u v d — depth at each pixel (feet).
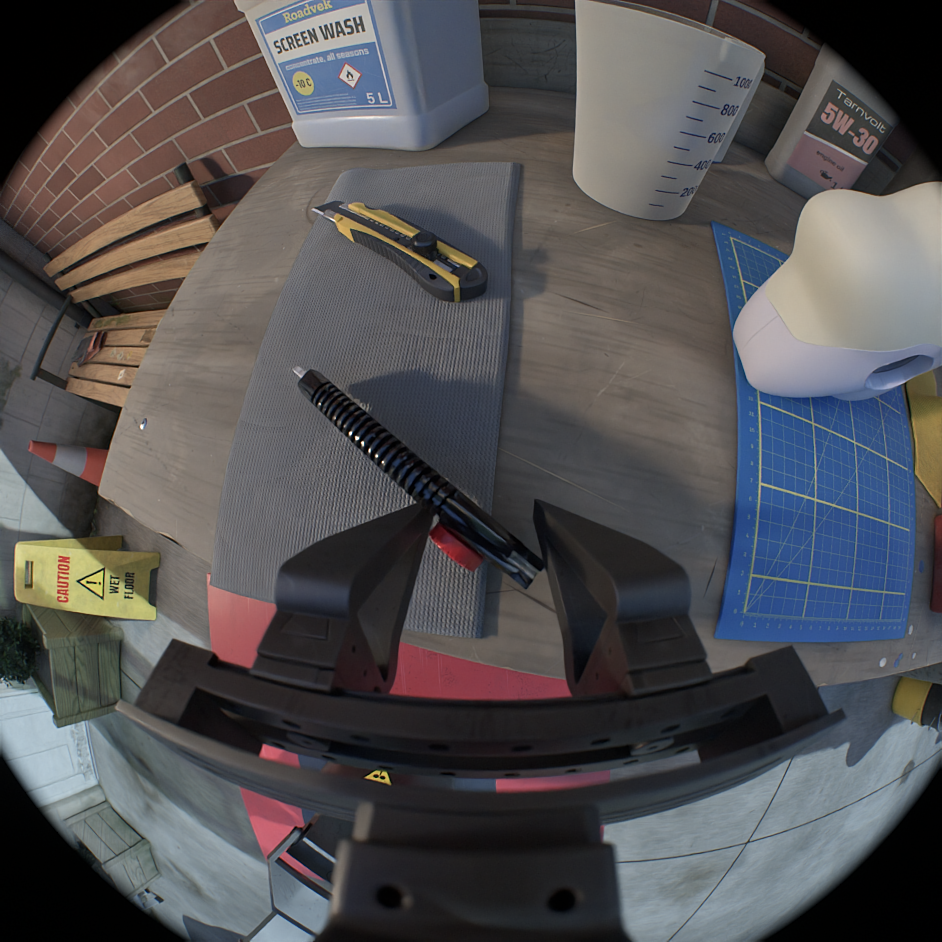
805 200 0.692
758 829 2.072
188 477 0.590
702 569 0.490
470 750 0.170
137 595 3.069
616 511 0.522
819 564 0.454
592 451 0.545
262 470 0.570
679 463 0.531
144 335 2.557
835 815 1.741
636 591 0.223
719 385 0.555
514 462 0.550
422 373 0.586
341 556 0.266
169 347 0.679
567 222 0.661
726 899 1.668
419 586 0.508
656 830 2.358
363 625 0.328
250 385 0.616
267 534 0.543
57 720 1.636
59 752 1.917
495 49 0.716
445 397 0.572
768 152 0.737
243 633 0.977
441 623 0.495
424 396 0.576
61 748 2.009
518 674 0.908
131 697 3.027
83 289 2.185
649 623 0.219
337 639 0.213
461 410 0.563
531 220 0.667
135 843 1.951
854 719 2.250
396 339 0.606
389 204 0.703
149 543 3.531
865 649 0.401
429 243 0.555
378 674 0.282
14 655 1.443
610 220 0.658
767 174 0.723
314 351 0.616
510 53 0.726
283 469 0.568
